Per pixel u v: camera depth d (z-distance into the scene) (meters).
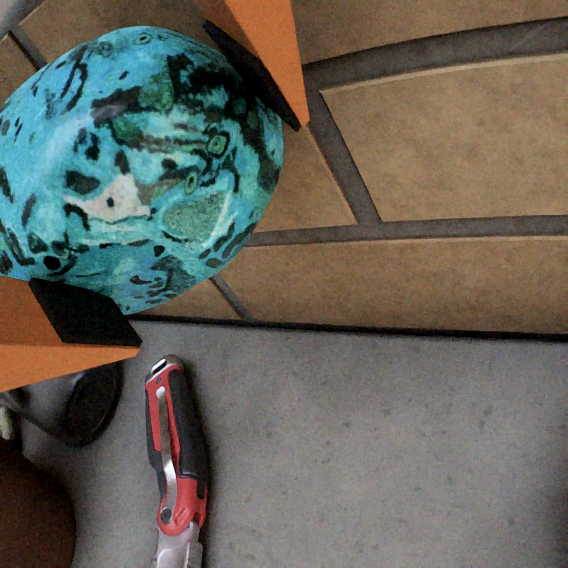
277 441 0.275
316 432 0.266
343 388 0.272
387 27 0.138
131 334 0.130
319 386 0.280
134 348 0.131
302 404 0.280
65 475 0.347
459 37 0.135
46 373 0.103
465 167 0.171
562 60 0.123
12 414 0.419
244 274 0.288
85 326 0.113
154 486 0.301
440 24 0.130
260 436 0.282
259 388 0.300
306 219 0.228
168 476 0.269
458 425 0.229
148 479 0.306
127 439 0.333
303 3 0.141
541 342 0.228
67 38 0.181
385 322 0.273
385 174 0.189
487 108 0.148
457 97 0.149
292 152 0.196
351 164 0.195
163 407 0.299
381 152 0.181
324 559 0.227
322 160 0.195
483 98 0.146
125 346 0.127
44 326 0.102
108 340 0.118
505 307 0.224
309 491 0.250
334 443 0.258
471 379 0.238
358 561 0.219
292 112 0.117
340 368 0.280
